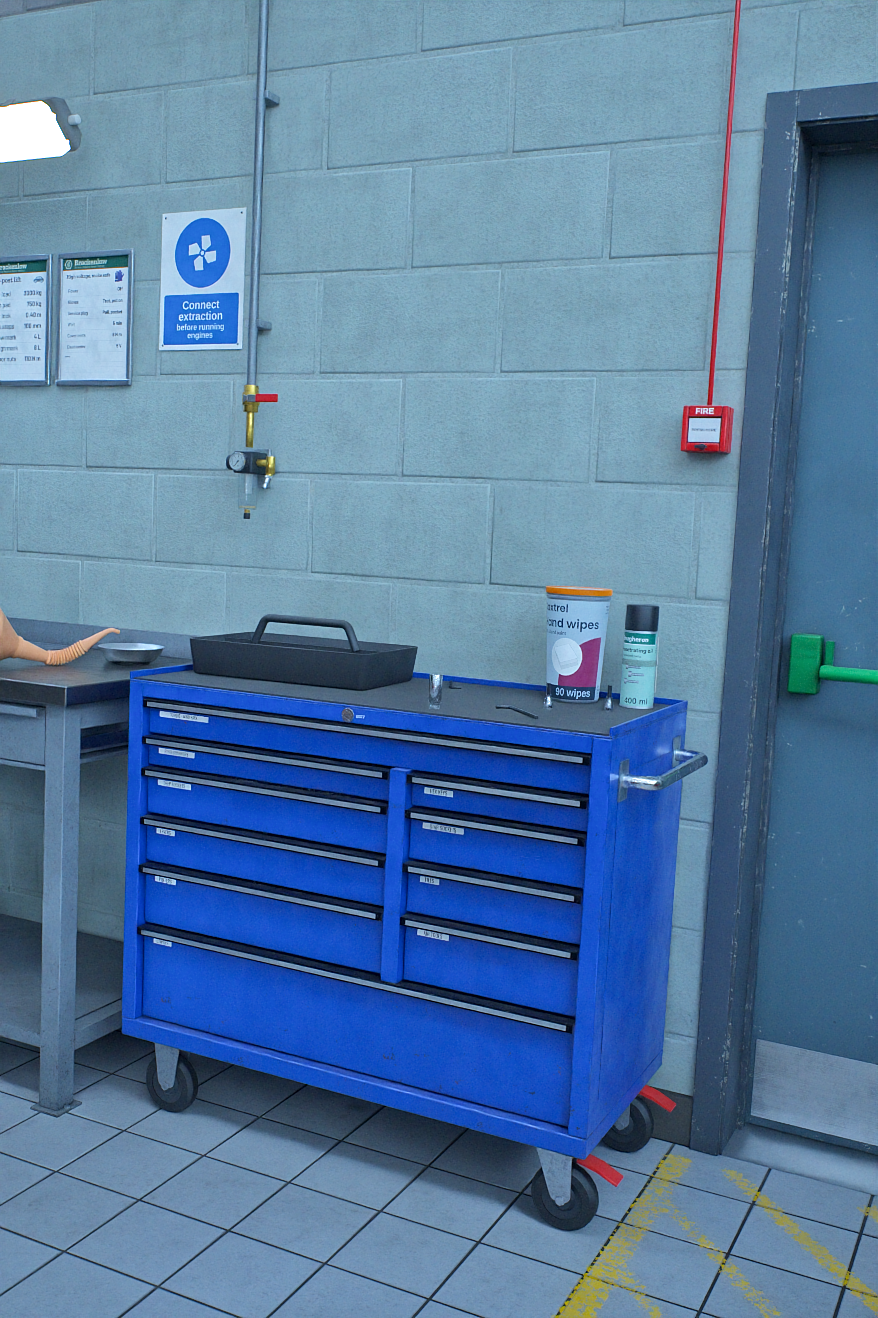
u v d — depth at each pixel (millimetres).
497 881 2250
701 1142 2627
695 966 2618
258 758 2453
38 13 3186
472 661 2790
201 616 3100
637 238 2561
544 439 2679
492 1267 2182
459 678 2772
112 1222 2261
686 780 2599
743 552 2501
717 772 2556
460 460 2767
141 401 3131
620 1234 2305
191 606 3111
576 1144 2223
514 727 2217
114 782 3257
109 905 3294
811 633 2617
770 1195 2470
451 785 2275
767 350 2453
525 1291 2117
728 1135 2667
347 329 2866
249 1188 2400
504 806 2258
